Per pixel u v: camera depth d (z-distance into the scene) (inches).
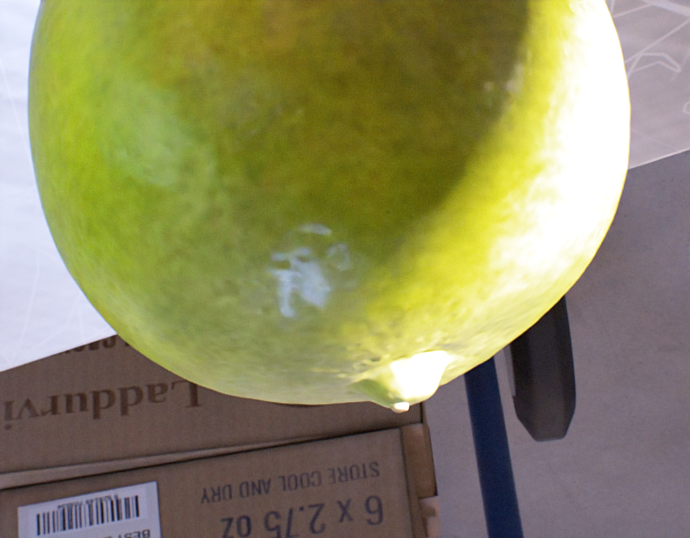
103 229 5.11
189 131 4.89
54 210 5.31
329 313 5.01
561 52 5.08
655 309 70.18
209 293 5.03
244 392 5.45
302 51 4.82
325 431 45.35
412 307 5.05
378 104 4.82
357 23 4.84
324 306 4.99
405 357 5.30
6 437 45.70
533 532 81.69
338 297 4.97
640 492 80.05
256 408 45.80
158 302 5.13
